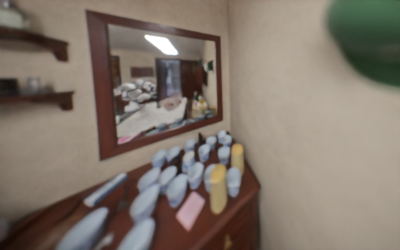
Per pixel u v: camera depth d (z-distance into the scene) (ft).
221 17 2.796
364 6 0.386
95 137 1.632
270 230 1.519
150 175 1.607
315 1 0.844
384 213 0.588
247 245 1.480
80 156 1.564
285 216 1.241
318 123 0.859
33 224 1.270
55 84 1.435
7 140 1.291
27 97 1.135
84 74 1.558
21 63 1.315
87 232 1.136
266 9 1.388
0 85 1.170
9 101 1.090
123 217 1.253
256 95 1.698
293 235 1.151
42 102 1.234
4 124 1.278
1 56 1.259
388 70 0.526
